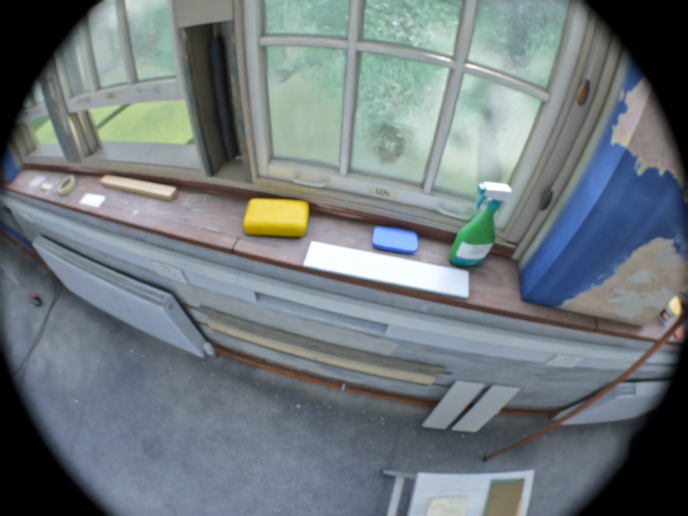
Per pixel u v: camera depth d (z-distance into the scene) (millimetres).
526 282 781
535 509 1197
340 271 802
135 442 1401
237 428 1582
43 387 1423
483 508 936
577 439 1476
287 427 1618
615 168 413
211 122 827
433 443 1578
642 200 427
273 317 1232
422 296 801
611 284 636
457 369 1239
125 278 1326
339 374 1607
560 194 652
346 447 1564
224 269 1006
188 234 869
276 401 1710
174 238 883
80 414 1405
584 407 836
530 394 1366
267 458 1489
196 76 674
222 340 1687
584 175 537
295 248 857
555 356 881
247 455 1487
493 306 774
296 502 1333
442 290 781
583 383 1169
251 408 1669
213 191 971
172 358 1800
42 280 2005
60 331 1754
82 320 1853
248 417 1632
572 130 526
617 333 720
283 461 1487
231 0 479
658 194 394
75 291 1798
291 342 1399
